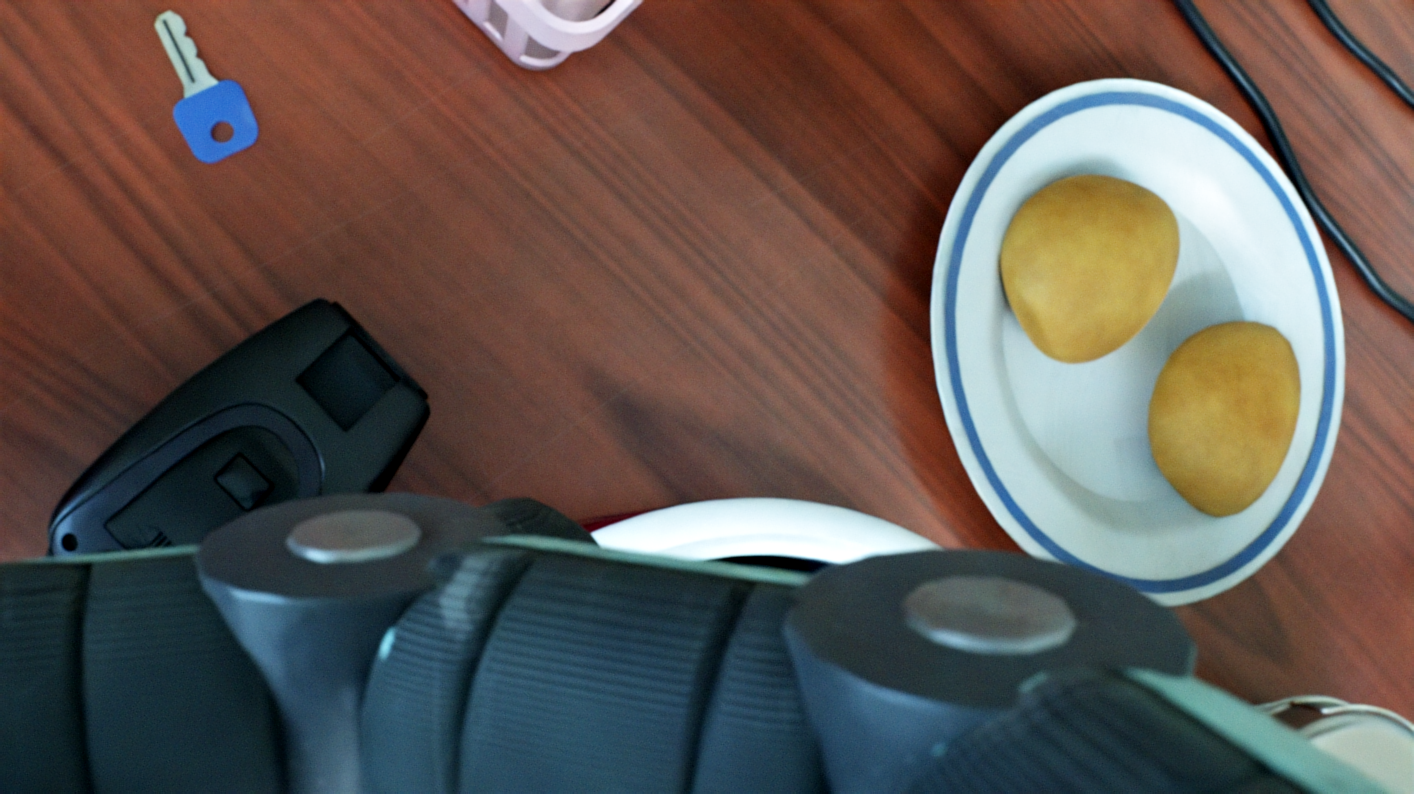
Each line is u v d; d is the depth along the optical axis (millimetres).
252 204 343
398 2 361
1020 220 404
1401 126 508
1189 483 417
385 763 64
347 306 351
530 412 368
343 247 352
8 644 62
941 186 422
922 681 55
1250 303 460
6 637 62
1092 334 400
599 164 380
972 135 428
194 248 337
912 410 412
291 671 66
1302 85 488
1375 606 482
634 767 60
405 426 335
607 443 375
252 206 343
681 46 392
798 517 260
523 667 63
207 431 308
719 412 388
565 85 378
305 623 65
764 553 260
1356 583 479
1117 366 439
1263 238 453
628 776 60
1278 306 455
